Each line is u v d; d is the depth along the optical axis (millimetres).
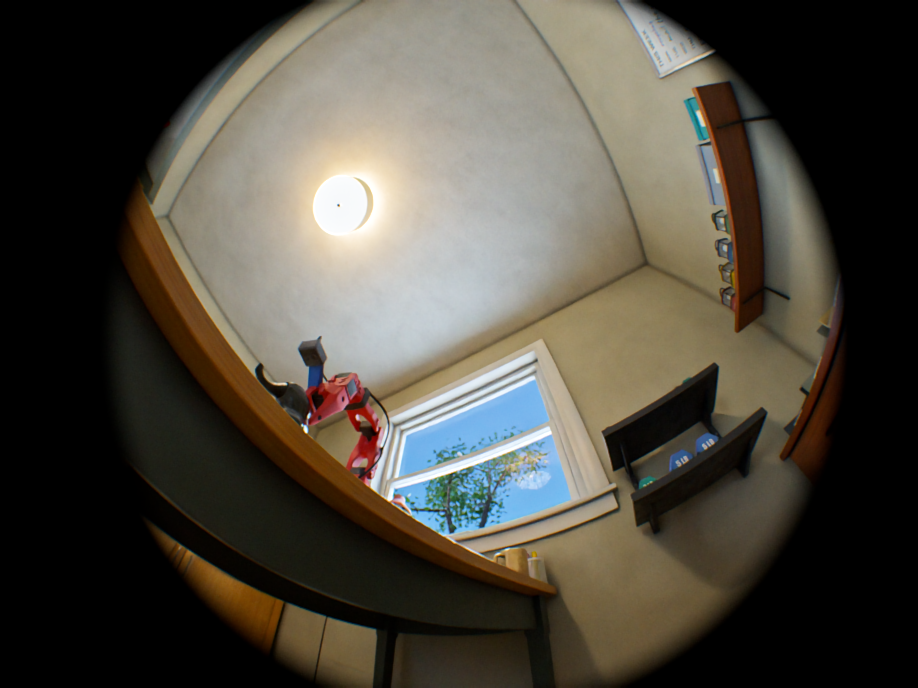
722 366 868
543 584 551
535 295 1964
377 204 1623
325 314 1973
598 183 1576
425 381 2220
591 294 1947
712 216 799
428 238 1754
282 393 325
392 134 1401
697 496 593
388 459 1746
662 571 484
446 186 1594
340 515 265
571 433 1113
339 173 1493
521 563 566
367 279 1865
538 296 1968
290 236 1663
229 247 1630
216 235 1561
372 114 1316
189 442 142
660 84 666
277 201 1524
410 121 1366
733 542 407
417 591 284
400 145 1443
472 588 386
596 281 1918
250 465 194
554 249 1807
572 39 876
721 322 1025
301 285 1849
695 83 510
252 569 398
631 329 1415
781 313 672
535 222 1719
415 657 535
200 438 155
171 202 1291
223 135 1173
